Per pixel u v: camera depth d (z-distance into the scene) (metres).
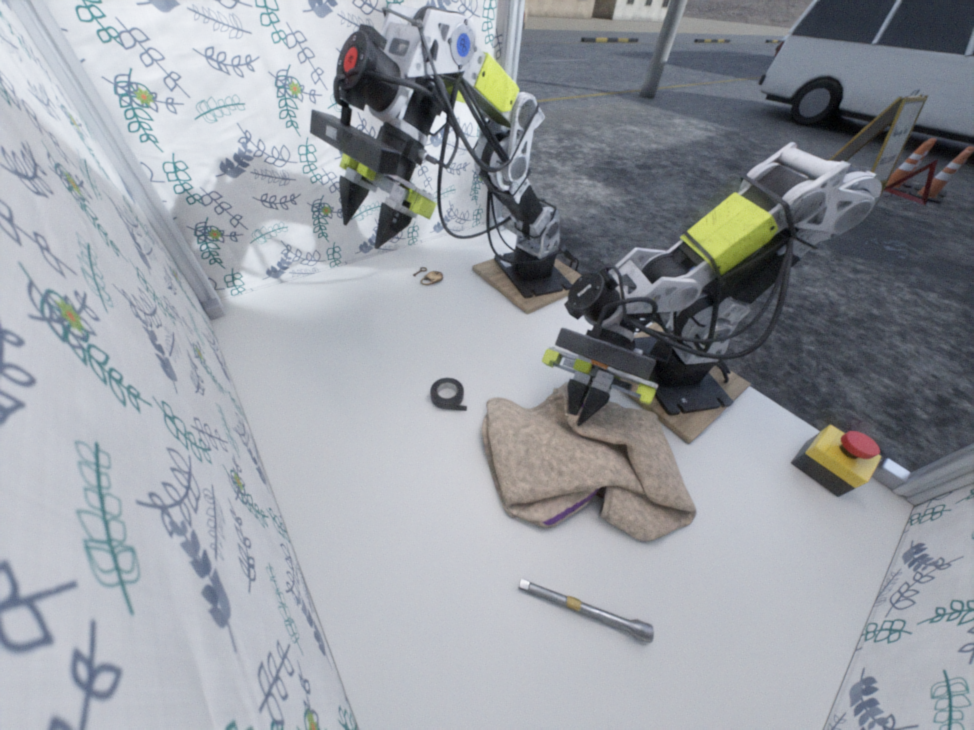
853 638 0.405
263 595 0.267
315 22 0.572
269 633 0.244
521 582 0.414
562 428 0.536
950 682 0.295
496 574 0.427
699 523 0.485
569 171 3.758
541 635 0.389
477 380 0.636
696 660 0.383
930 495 0.502
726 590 0.431
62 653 0.100
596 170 3.833
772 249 0.420
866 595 0.437
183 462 0.245
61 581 0.111
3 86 0.262
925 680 0.312
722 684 0.370
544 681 0.363
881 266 2.727
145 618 0.138
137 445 0.196
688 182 3.763
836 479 0.515
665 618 0.407
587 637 0.390
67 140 0.353
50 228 0.223
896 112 3.269
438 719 0.340
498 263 0.879
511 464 0.485
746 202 0.429
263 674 0.208
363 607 0.396
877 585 0.445
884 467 0.534
